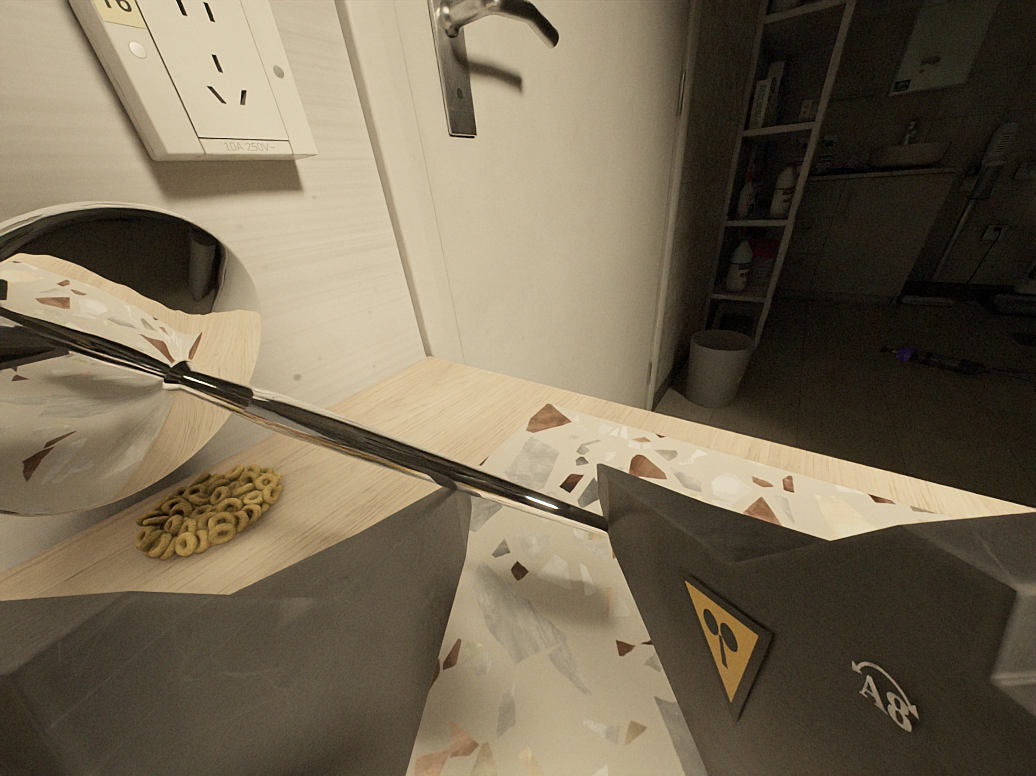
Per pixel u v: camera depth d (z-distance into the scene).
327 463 0.248
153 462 0.083
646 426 0.255
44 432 0.059
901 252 2.177
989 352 1.737
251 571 0.178
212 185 0.231
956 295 2.298
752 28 1.327
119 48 0.167
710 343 1.570
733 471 0.209
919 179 1.998
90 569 0.186
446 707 0.123
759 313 1.974
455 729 0.118
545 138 0.499
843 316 2.285
